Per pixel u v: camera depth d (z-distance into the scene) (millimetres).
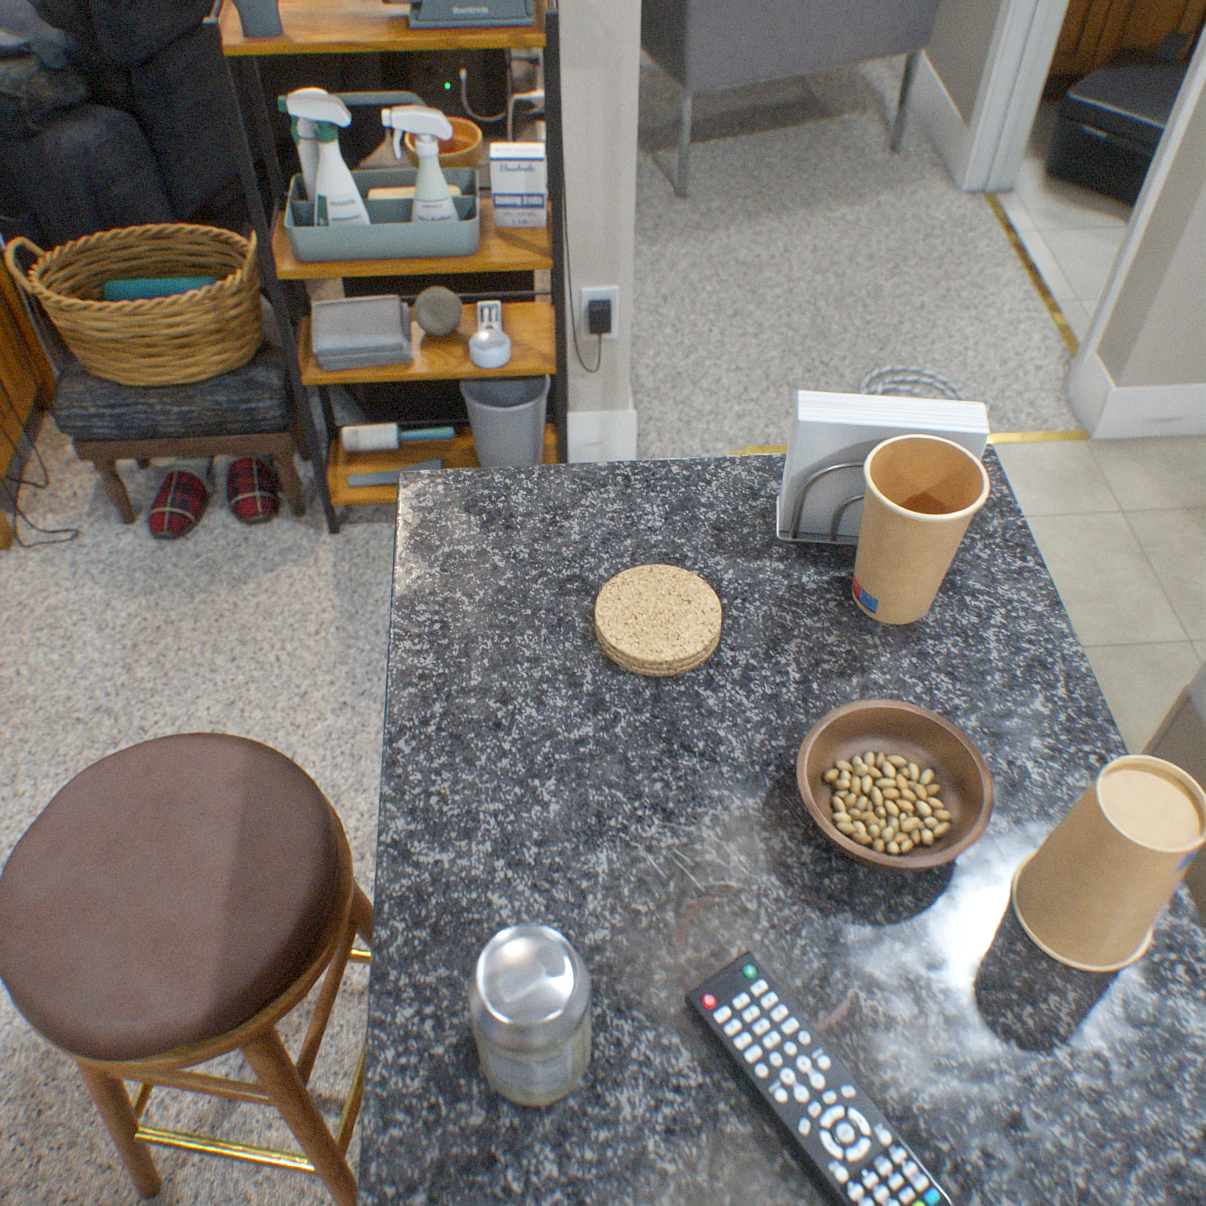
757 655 908
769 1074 678
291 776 1141
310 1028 1243
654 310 2742
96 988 992
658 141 3266
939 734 815
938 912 768
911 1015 723
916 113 3380
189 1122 1546
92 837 1090
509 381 2216
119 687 2014
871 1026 718
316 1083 1580
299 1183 1498
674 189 3098
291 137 2950
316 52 1566
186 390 2021
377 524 2276
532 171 1827
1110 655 2070
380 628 2103
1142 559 2223
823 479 942
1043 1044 712
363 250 1815
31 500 2315
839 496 954
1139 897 683
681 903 771
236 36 1565
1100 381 2407
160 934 1024
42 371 2423
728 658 906
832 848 799
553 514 1009
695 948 751
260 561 2210
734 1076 698
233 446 2118
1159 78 3043
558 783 831
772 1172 663
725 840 802
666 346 2652
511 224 1897
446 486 1031
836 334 2684
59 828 1097
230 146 2467
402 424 2298
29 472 2368
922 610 924
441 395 2311
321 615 2123
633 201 1965
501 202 1867
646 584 932
